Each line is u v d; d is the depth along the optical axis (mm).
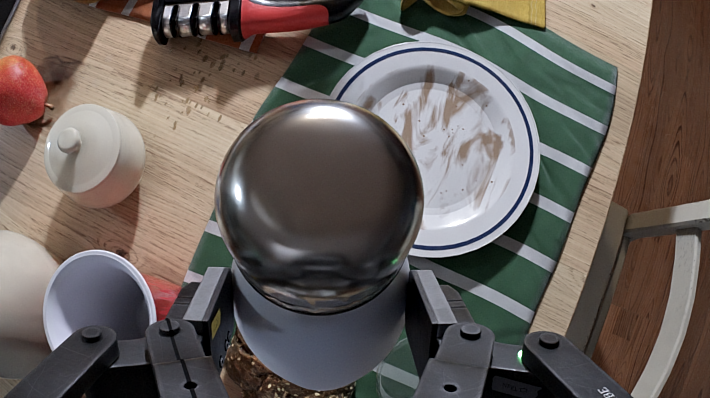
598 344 1168
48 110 493
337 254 90
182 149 483
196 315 126
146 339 111
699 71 1323
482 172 469
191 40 507
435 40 502
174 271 460
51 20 517
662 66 1323
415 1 510
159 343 110
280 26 474
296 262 90
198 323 123
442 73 481
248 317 150
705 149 1271
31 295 347
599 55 503
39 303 353
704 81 1317
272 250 90
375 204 93
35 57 507
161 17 469
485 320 447
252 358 406
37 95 458
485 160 471
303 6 470
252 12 468
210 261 458
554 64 497
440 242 445
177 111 491
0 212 471
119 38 509
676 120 1288
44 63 505
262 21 470
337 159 95
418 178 100
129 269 324
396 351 443
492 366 114
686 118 1290
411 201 96
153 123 489
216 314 132
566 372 102
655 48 1335
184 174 478
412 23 506
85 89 497
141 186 476
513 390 113
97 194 411
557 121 485
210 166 479
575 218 468
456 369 97
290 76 494
